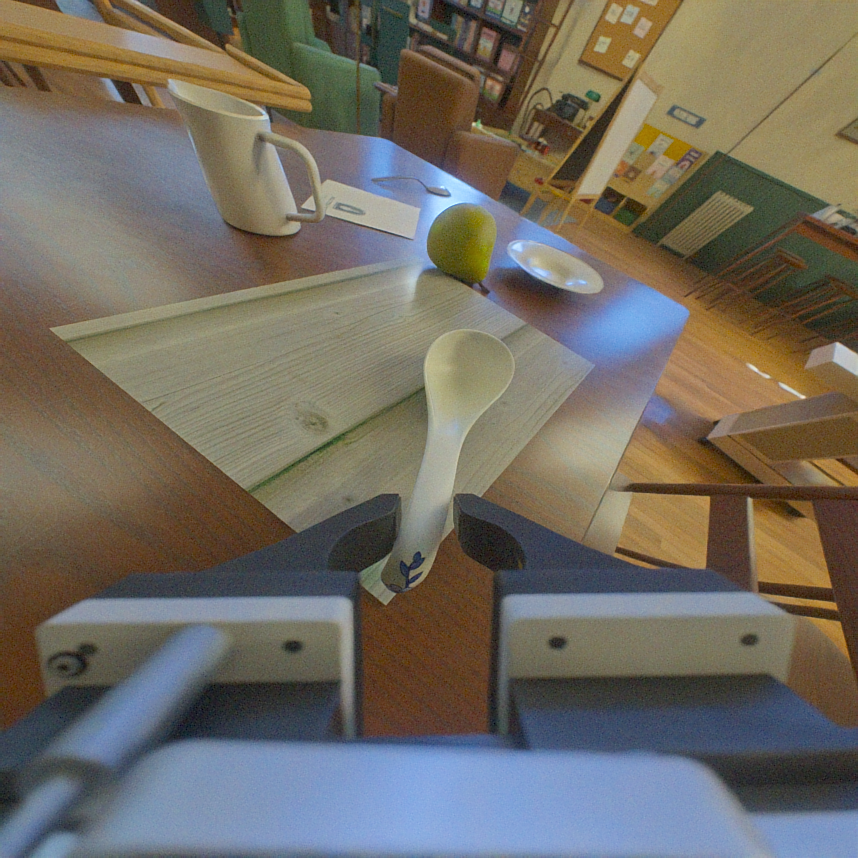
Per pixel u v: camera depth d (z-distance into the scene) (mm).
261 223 204
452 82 1361
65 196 178
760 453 1206
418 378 171
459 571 117
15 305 128
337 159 354
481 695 96
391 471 131
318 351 161
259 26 1718
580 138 1717
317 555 60
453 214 203
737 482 1303
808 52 2329
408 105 1544
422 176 414
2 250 143
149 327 139
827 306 3293
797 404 1231
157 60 294
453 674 97
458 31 3309
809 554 1162
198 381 130
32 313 128
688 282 3167
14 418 104
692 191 3268
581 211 3722
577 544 66
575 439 183
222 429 120
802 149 2664
